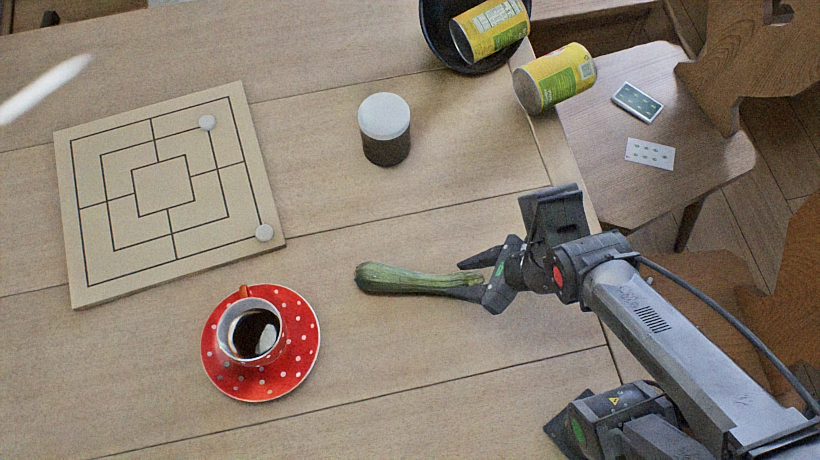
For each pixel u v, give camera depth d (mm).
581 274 566
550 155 935
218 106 961
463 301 842
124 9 1456
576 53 919
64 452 765
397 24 1041
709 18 1240
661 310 505
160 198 896
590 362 807
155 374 805
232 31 1038
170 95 986
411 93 983
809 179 1776
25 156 942
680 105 1331
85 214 887
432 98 979
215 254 860
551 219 641
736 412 402
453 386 796
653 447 536
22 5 1466
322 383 799
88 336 826
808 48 1064
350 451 764
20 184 922
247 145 932
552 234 641
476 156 935
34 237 886
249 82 995
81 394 794
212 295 848
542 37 1556
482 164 929
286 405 788
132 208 890
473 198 906
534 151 938
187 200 895
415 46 1022
